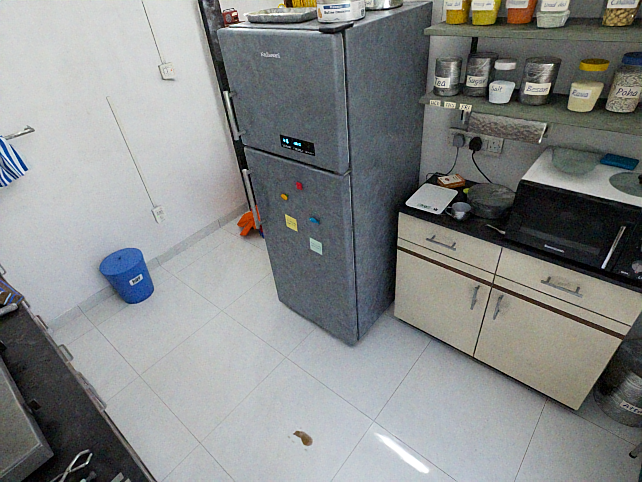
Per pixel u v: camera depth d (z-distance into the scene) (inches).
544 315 59.69
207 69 105.40
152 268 113.27
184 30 96.89
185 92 102.79
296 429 71.24
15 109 76.49
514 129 59.19
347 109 52.36
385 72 55.70
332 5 49.24
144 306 101.51
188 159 110.50
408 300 79.88
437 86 59.05
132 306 101.96
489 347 71.39
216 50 102.15
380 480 63.10
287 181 66.07
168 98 99.76
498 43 57.32
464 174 72.47
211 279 107.59
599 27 43.94
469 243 61.92
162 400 78.77
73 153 87.15
